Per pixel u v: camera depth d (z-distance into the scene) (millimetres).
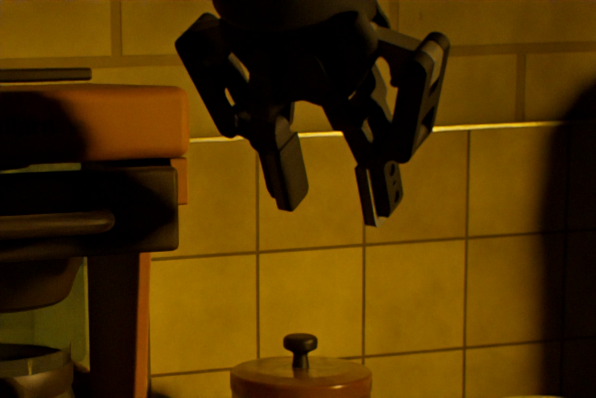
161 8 1161
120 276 903
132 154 779
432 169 1245
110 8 1149
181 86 1177
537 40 1264
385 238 1242
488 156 1259
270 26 623
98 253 767
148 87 781
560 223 1290
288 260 1219
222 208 1194
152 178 768
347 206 1227
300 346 1054
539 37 1264
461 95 1252
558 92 1279
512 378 1301
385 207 695
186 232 1189
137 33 1159
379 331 1255
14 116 755
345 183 1223
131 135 776
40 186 751
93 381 981
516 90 1266
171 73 1172
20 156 760
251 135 709
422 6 1228
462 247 1266
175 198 774
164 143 782
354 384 1030
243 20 628
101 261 941
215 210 1193
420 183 1244
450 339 1277
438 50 628
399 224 1244
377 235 1240
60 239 759
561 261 1297
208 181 1187
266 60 660
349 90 657
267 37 663
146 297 877
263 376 1043
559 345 1310
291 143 719
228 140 1186
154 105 777
